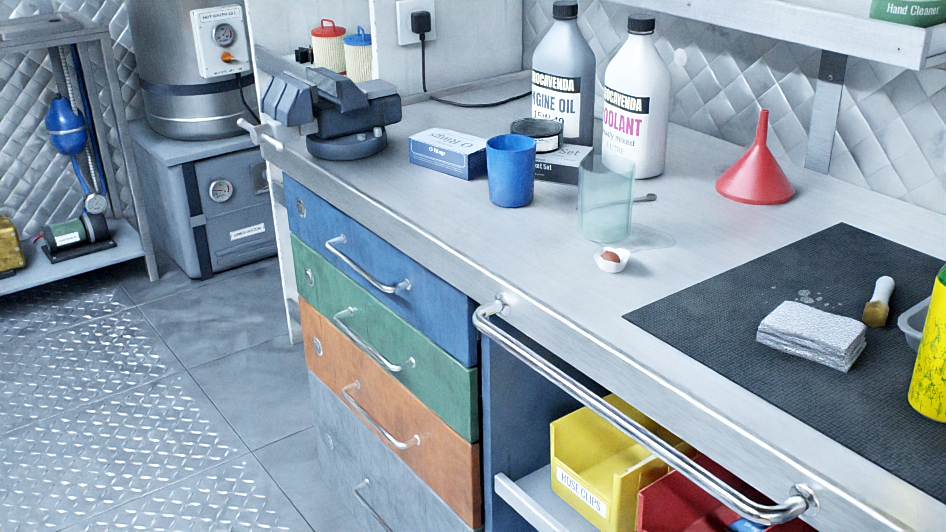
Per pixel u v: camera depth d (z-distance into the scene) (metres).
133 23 2.811
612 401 1.407
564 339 1.042
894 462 0.821
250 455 2.232
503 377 1.314
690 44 1.587
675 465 0.851
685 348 0.996
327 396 1.813
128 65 3.097
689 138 1.593
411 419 1.510
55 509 2.077
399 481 1.631
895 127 1.317
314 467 2.187
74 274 2.885
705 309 1.068
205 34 2.736
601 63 1.784
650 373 0.937
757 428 0.874
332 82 1.481
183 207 2.911
